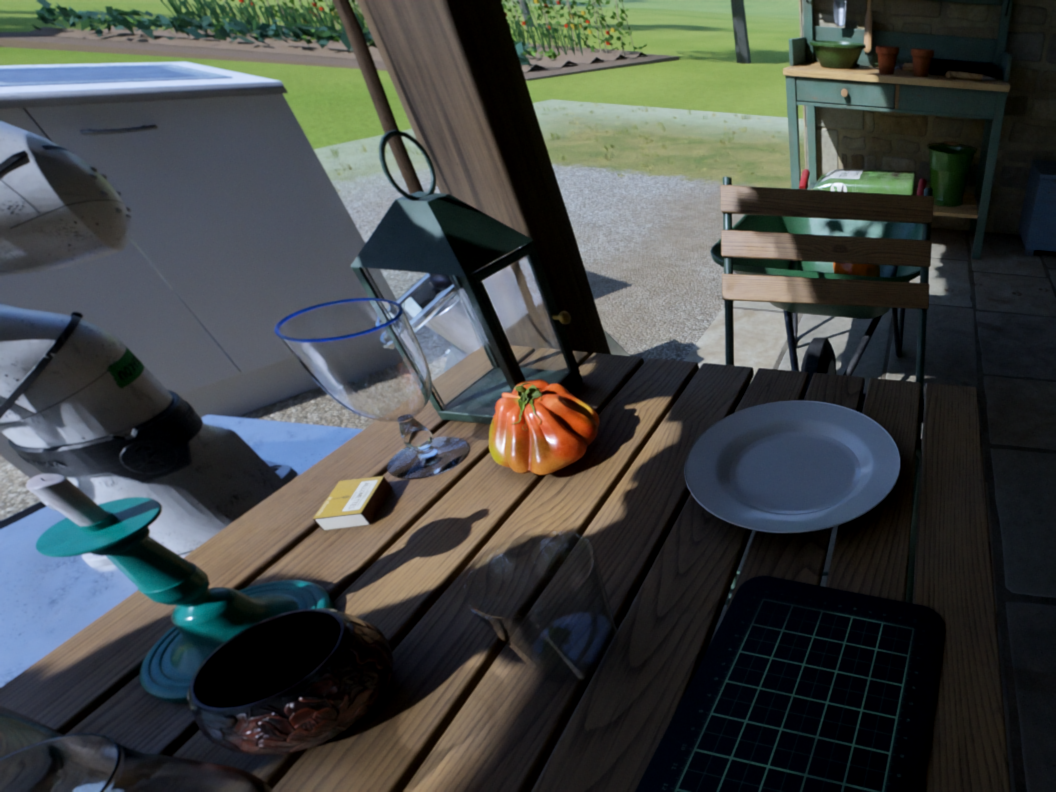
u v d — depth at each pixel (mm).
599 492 542
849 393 707
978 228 3189
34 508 619
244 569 450
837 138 3448
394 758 347
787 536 511
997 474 1756
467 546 481
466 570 461
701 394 686
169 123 1447
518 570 464
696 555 487
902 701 392
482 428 610
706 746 361
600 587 456
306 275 1777
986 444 1878
